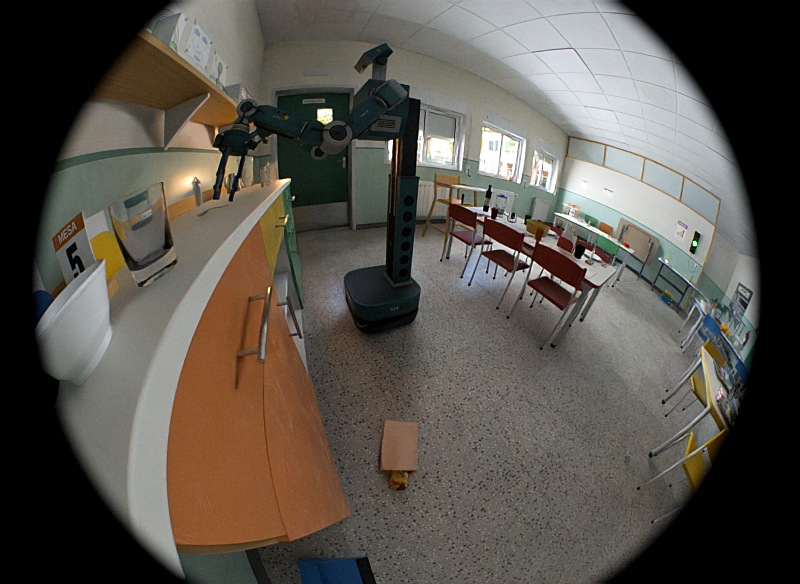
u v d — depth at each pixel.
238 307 0.255
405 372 1.075
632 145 1.702
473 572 0.198
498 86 2.311
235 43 0.425
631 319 1.430
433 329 1.365
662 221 1.798
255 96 1.311
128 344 0.060
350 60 1.552
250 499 0.093
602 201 3.292
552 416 0.780
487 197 1.889
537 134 3.167
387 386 0.996
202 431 0.090
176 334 0.094
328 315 1.423
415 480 0.599
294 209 2.646
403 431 0.782
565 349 1.180
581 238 4.186
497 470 0.602
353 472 0.615
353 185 2.623
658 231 1.971
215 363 0.153
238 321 0.245
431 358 1.162
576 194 3.967
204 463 0.071
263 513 0.093
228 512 0.056
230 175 0.825
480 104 2.473
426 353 1.193
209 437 0.095
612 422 0.618
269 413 0.253
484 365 1.115
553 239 1.455
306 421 0.472
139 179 0.239
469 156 3.003
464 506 0.483
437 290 1.758
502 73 1.807
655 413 0.484
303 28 0.882
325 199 2.764
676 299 1.663
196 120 0.477
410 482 0.592
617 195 2.824
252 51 0.751
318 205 2.768
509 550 0.253
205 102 0.347
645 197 2.081
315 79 1.580
